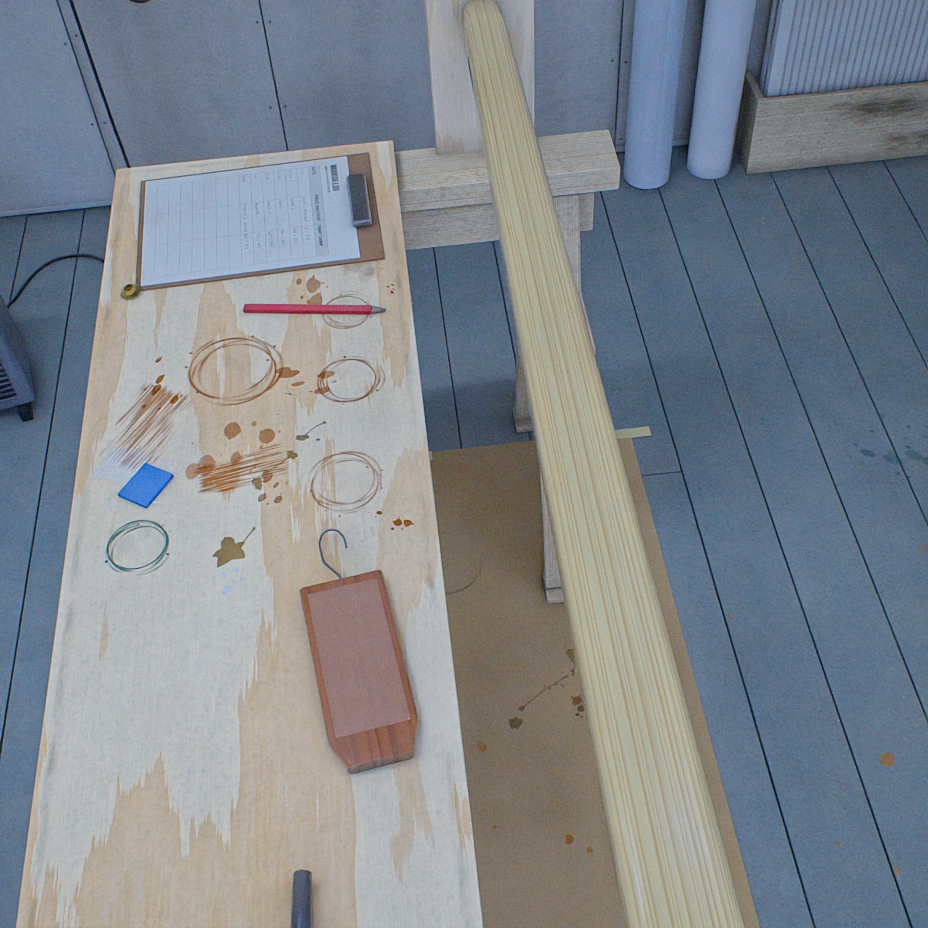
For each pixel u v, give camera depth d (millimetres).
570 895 1775
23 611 2148
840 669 1997
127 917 984
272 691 1113
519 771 1905
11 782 1935
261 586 1189
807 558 2143
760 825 1832
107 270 1509
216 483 1277
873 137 2814
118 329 1438
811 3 2552
